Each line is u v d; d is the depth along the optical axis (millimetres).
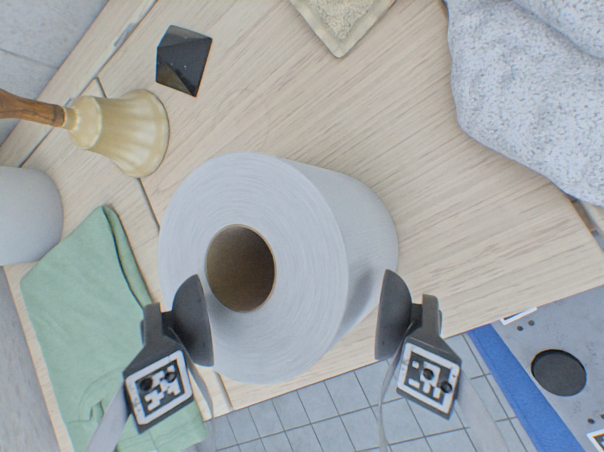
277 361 157
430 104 213
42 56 367
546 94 154
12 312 465
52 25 343
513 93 162
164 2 309
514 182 195
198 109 297
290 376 154
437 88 211
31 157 419
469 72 177
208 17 288
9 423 412
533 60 162
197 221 174
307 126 251
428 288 219
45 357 401
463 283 209
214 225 170
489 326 772
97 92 357
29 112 246
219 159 166
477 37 177
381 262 186
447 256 213
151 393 113
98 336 361
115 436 103
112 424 101
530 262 193
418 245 220
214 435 98
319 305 146
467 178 206
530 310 599
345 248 140
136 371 110
